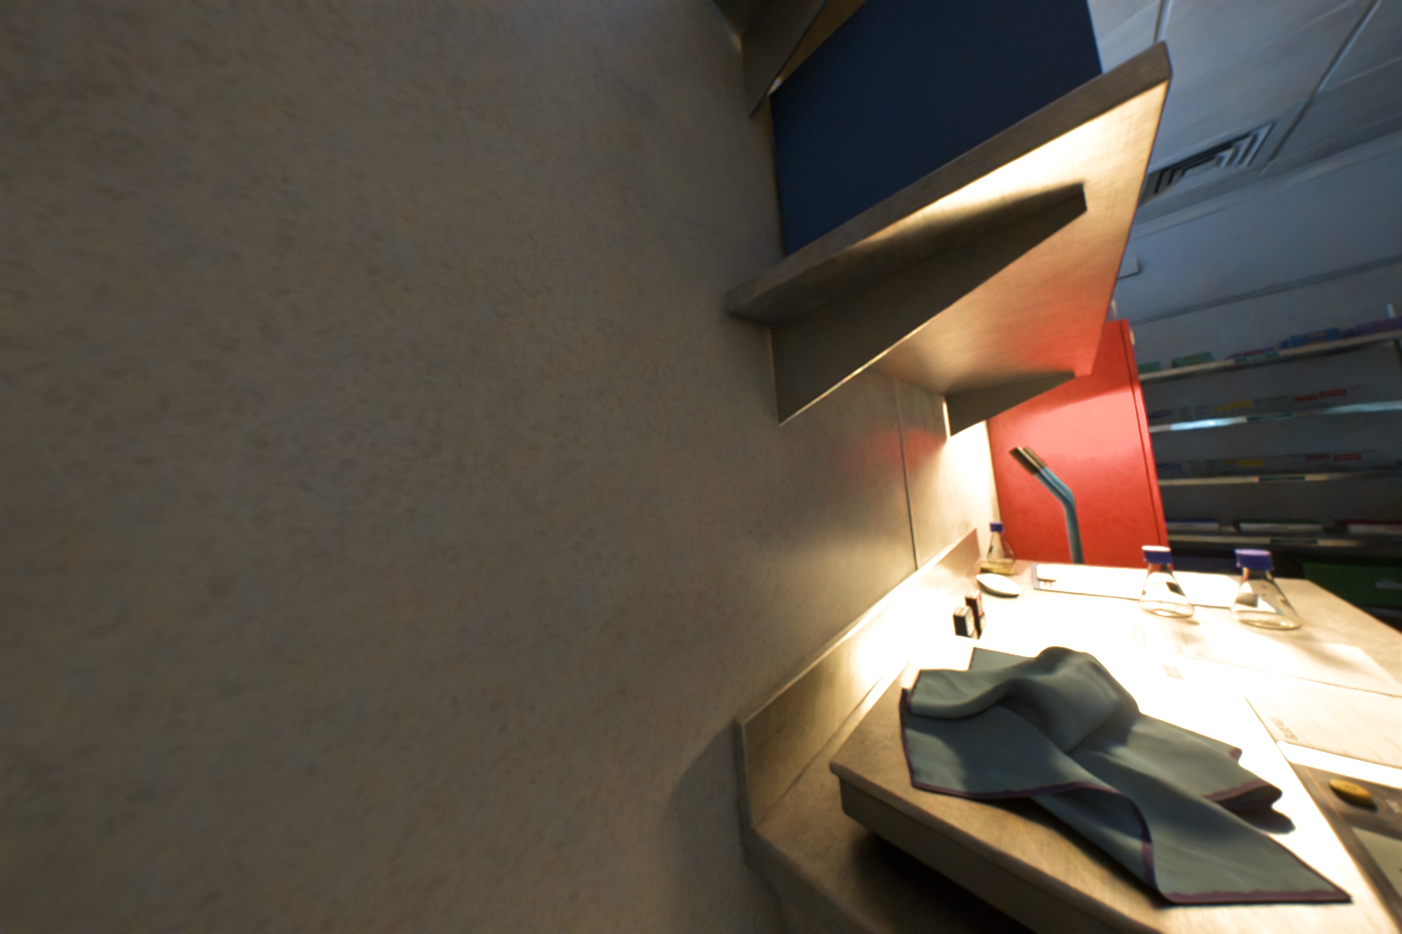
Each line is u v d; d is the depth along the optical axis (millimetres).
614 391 277
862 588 532
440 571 190
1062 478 1355
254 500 149
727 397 369
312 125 175
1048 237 256
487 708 197
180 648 132
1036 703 302
